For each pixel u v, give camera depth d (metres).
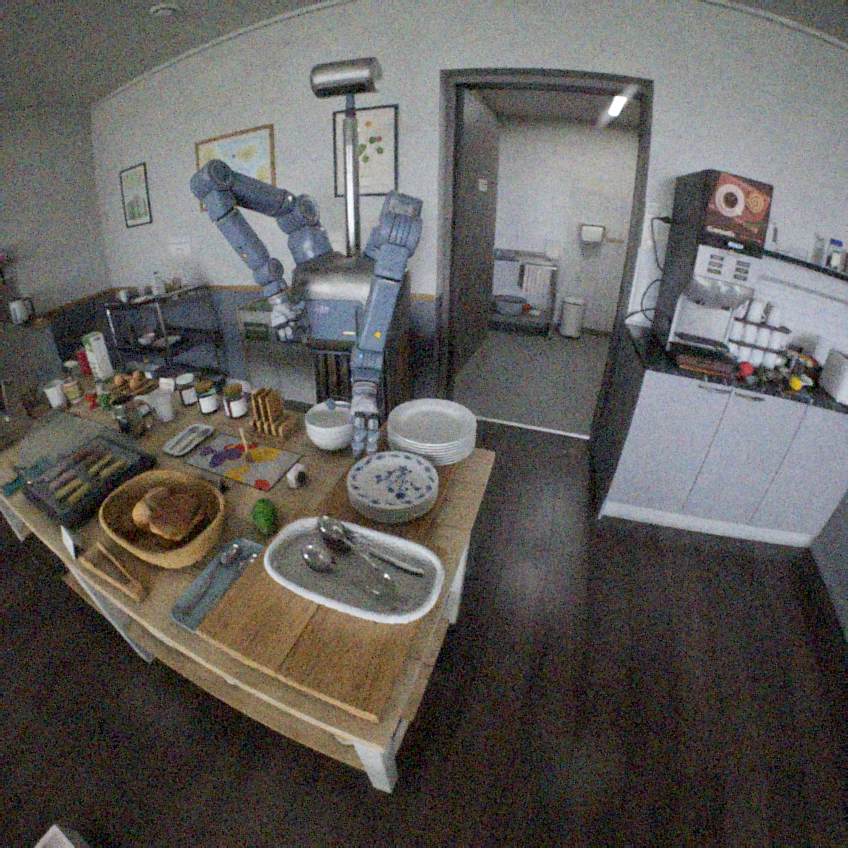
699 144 1.388
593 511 1.969
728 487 1.556
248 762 0.928
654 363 1.458
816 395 1.254
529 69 1.516
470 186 2.252
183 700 1.077
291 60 1.790
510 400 3.050
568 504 2.024
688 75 1.234
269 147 2.106
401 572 0.617
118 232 2.869
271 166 2.157
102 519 0.726
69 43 1.174
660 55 1.236
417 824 0.799
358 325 1.191
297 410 2.651
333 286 1.149
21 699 0.875
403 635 0.520
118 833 0.605
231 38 1.771
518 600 1.521
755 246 1.124
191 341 2.802
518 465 2.331
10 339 1.018
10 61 1.022
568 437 2.594
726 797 0.695
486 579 1.623
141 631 1.070
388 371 1.377
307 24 1.648
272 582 0.592
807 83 0.962
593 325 4.510
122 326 3.425
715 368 1.381
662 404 1.516
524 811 0.816
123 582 0.668
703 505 1.645
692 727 0.953
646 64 1.287
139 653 1.155
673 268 1.541
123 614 1.065
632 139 3.357
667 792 0.778
